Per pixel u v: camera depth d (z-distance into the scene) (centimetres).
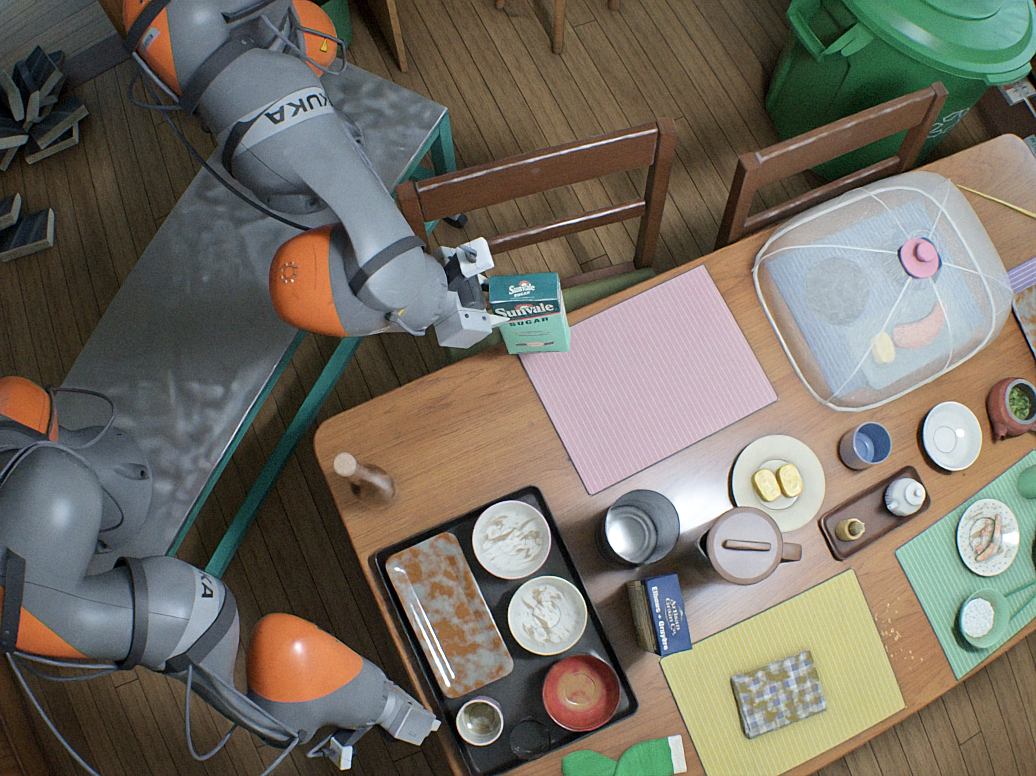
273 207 163.1
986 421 140.0
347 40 232.1
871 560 135.0
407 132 167.6
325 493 207.6
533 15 236.8
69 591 83.7
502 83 231.6
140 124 230.1
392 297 93.8
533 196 224.1
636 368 141.6
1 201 222.4
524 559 132.9
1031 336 142.2
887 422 140.0
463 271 103.0
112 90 233.1
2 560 78.2
